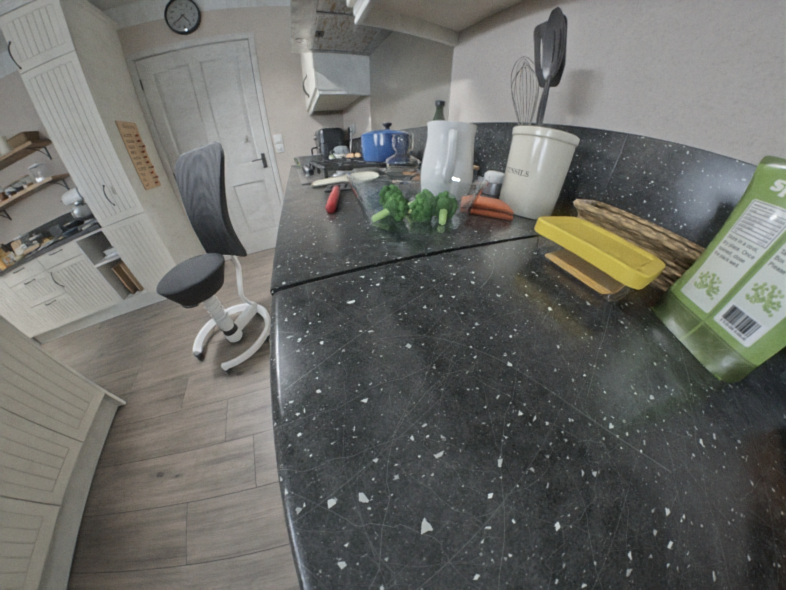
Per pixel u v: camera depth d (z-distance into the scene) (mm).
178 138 1187
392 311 143
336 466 72
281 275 180
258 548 462
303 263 196
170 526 436
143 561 310
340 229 265
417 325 133
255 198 1861
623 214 244
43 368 379
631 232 179
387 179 625
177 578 312
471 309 145
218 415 837
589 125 266
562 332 126
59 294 897
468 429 83
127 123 773
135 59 641
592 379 96
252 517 539
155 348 1112
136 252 1161
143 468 566
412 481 68
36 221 753
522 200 324
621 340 116
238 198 1785
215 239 973
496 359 112
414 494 64
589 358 107
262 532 506
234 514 534
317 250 217
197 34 754
